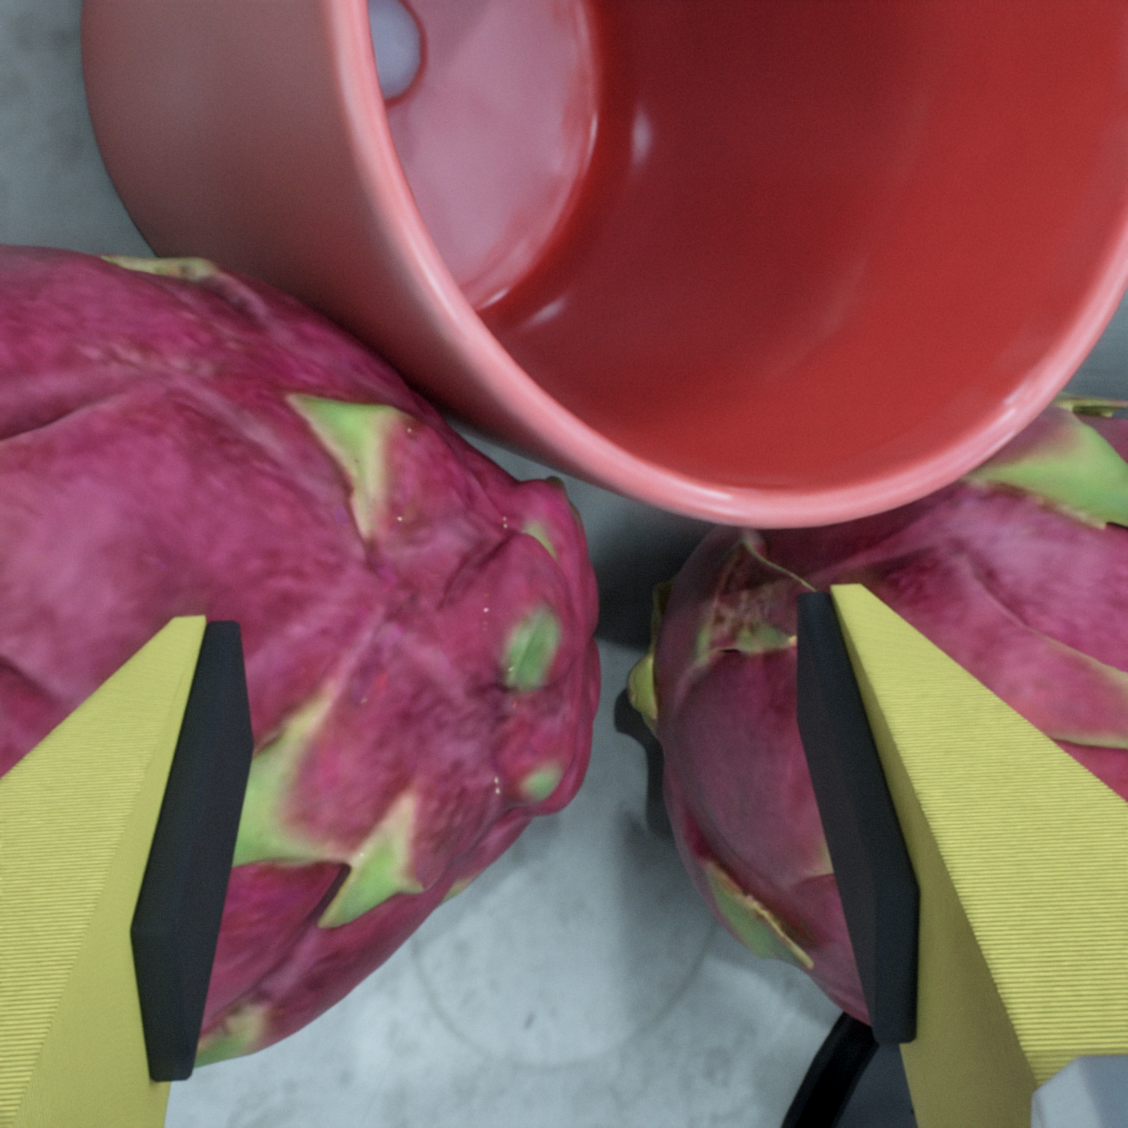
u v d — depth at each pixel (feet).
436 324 0.711
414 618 0.703
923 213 0.930
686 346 0.964
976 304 0.888
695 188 1.028
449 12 1.021
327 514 0.698
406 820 0.704
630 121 1.064
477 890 1.117
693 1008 1.200
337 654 0.690
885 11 0.953
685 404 0.907
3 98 0.943
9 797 0.370
